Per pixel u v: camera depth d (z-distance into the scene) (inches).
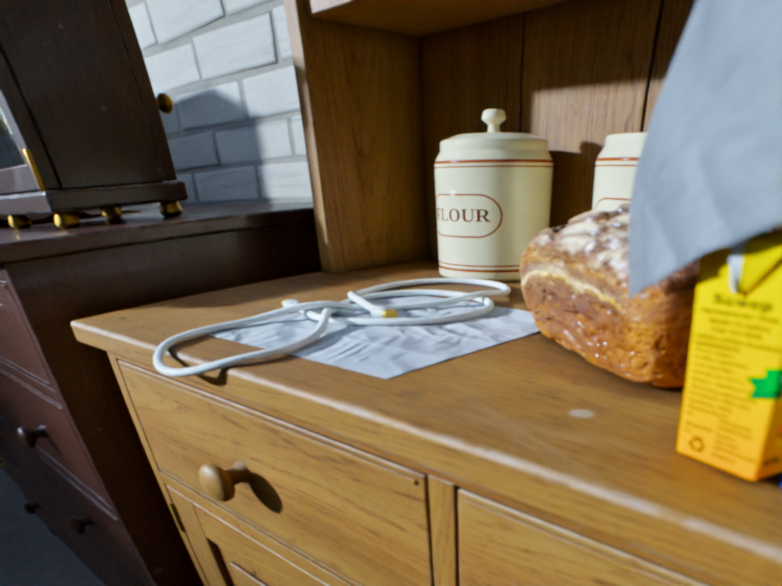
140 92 23.92
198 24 32.25
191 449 21.17
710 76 6.55
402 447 11.32
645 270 8.53
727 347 8.03
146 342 17.12
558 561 11.40
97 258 22.47
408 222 27.91
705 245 7.08
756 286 7.22
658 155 7.83
